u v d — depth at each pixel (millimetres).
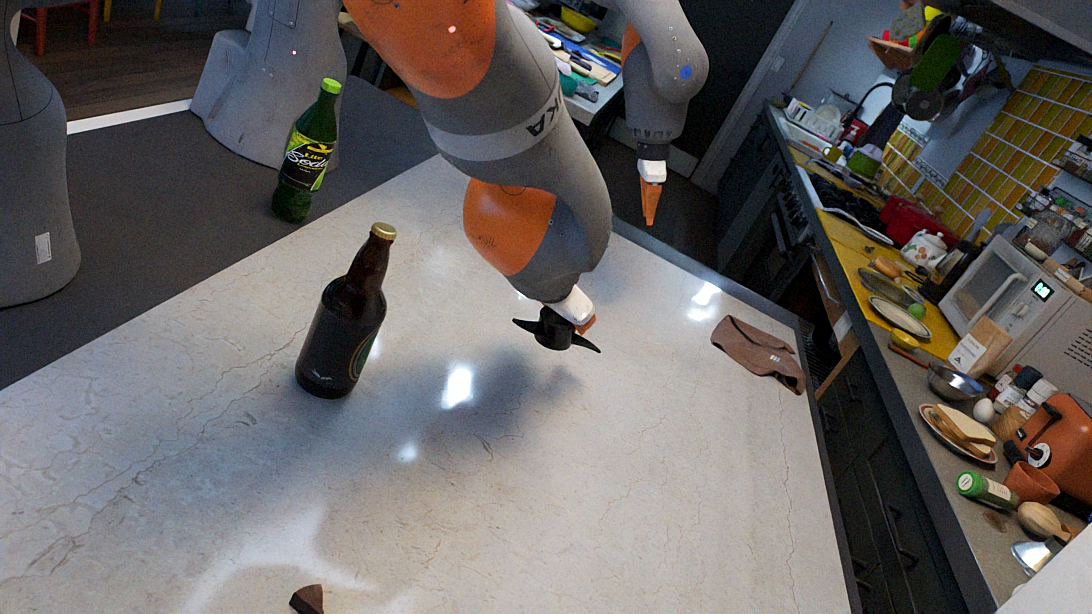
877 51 5858
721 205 5903
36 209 783
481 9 552
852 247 2769
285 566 681
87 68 3405
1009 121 3543
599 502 956
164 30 4215
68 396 731
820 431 1427
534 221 824
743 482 1150
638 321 1476
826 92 6362
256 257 1073
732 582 941
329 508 758
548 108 699
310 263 1123
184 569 636
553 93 698
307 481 774
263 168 1313
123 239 973
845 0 6086
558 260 850
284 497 745
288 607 649
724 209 5707
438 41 551
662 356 1393
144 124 1255
